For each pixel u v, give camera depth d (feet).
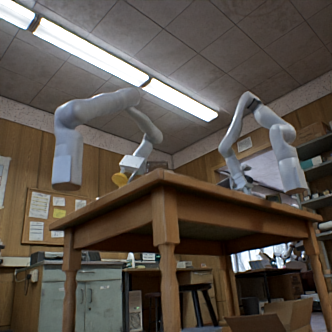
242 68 12.052
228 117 15.252
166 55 11.025
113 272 10.661
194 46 10.766
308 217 5.605
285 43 11.051
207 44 10.739
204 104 14.034
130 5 9.058
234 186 4.370
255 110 5.765
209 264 14.781
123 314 10.937
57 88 12.084
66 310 4.196
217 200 4.094
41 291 8.825
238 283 19.104
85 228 4.405
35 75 11.315
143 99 13.253
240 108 5.796
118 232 3.818
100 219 4.178
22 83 11.636
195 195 3.805
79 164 3.475
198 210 3.730
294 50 11.419
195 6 9.304
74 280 4.388
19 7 8.569
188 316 12.759
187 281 13.225
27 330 8.876
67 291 4.307
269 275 20.979
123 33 9.958
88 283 9.889
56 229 4.642
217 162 15.900
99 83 12.050
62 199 12.528
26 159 12.075
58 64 10.924
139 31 9.946
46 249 11.457
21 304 9.577
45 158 12.661
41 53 10.394
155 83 11.978
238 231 6.256
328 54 11.801
